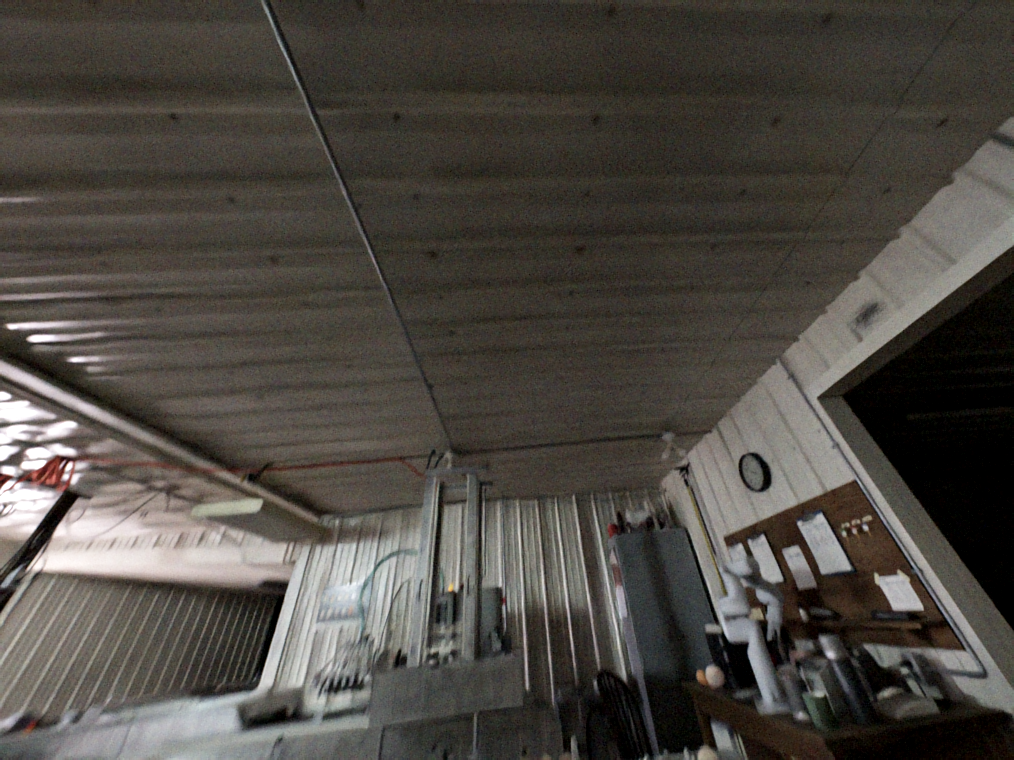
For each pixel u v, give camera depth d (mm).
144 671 4727
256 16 808
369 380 1996
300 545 3704
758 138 1134
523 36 880
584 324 1760
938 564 1453
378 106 955
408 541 3788
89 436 2134
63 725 2367
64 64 840
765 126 1107
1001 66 1032
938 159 1247
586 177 1182
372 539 3787
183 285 1370
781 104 1044
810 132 1132
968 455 4420
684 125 1082
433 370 1979
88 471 2360
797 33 926
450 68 917
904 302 1497
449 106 970
